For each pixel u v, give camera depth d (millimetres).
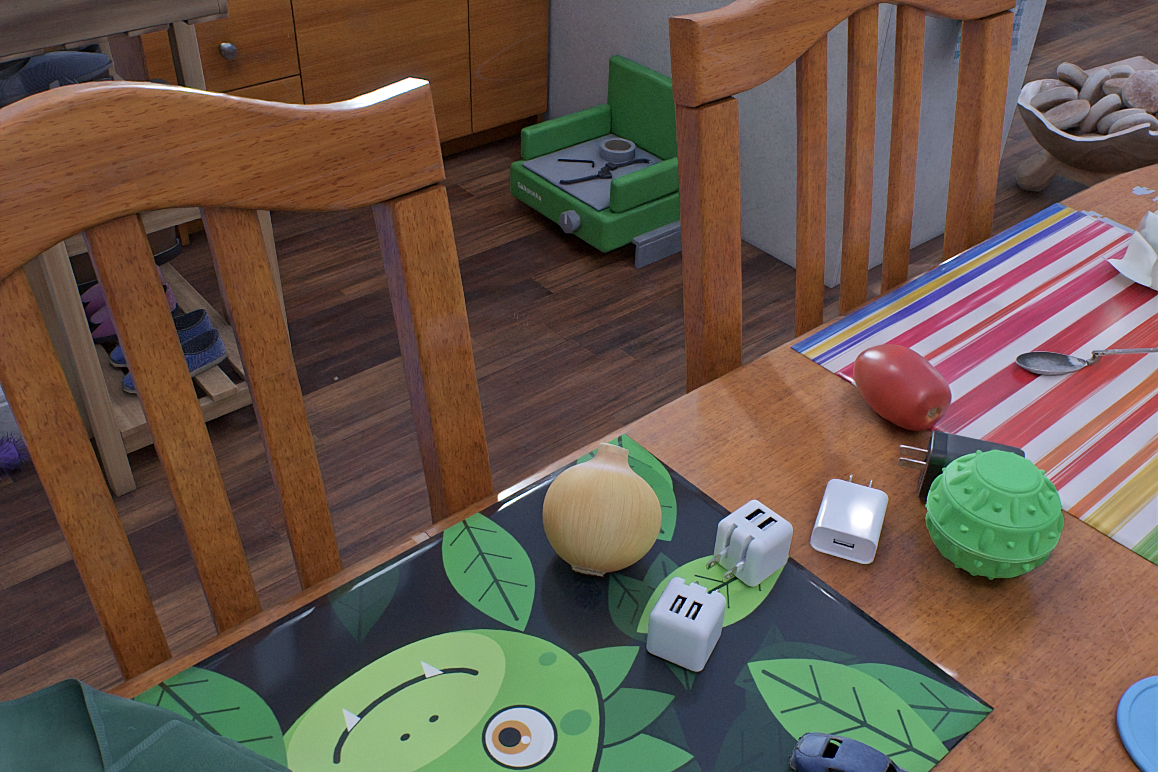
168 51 2127
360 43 2390
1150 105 2477
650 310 2231
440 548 652
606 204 2286
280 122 567
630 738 551
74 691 555
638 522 603
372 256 2366
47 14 1357
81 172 509
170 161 535
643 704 568
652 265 2374
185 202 547
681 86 755
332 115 586
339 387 1992
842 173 2182
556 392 2001
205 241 2394
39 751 528
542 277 2320
